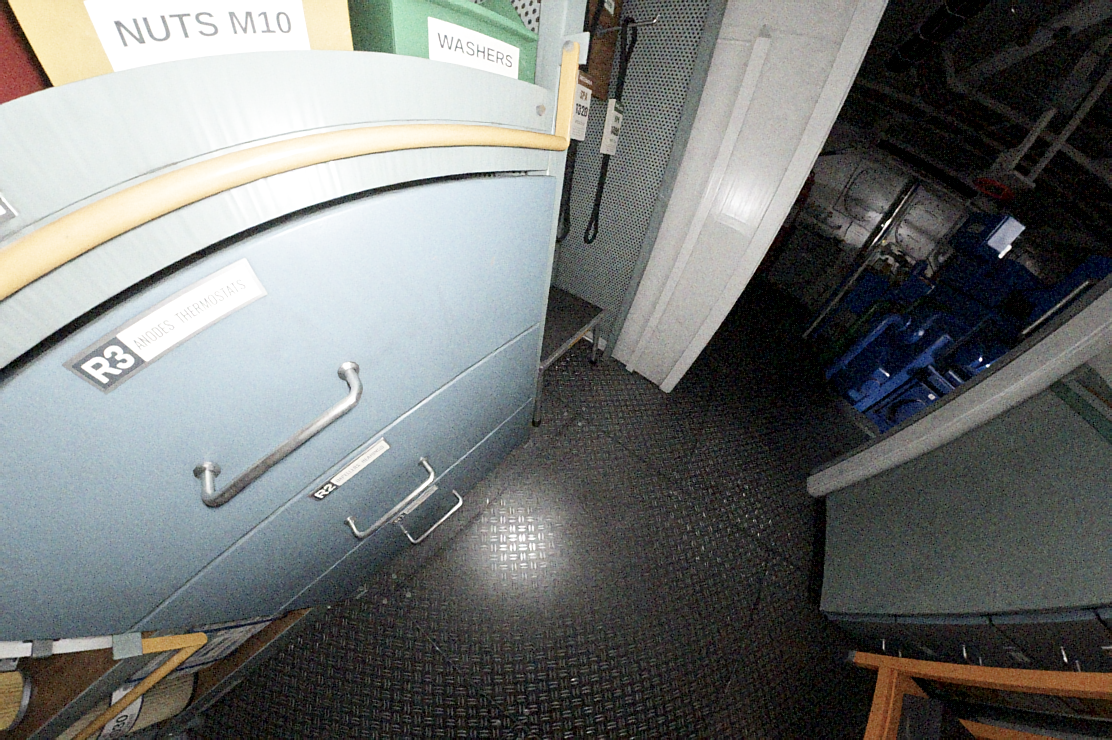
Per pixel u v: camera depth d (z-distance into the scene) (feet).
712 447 2.869
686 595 1.676
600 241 2.765
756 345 4.706
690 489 2.471
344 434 0.653
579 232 2.875
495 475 2.483
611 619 1.566
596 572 1.873
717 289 2.227
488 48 0.367
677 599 1.657
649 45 1.108
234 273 0.250
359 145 0.290
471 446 1.484
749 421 3.199
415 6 0.209
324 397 0.540
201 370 0.255
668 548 2.020
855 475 1.726
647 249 2.395
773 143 1.135
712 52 0.909
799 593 1.480
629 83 1.434
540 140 0.566
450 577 1.734
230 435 0.341
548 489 2.432
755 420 3.218
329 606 1.125
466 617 1.510
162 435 0.207
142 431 0.172
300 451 0.532
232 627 0.549
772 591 1.564
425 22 0.245
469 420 1.282
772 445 2.901
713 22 0.733
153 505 0.194
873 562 1.018
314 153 0.244
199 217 0.184
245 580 0.450
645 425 3.062
